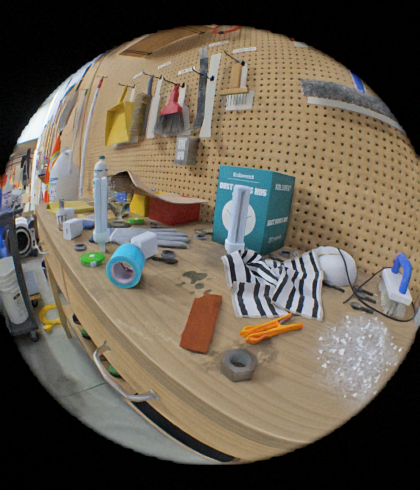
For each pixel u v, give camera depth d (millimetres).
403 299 250
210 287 341
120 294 287
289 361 200
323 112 443
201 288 334
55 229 514
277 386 167
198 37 587
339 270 375
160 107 809
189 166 770
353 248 481
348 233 483
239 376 171
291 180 502
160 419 577
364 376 157
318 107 446
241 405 146
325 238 527
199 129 708
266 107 541
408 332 206
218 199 522
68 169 812
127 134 893
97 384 839
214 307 282
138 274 301
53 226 538
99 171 1001
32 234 1949
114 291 292
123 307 261
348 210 472
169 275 362
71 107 1336
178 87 684
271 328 255
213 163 708
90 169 1377
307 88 394
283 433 110
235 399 153
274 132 549
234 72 527
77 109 1619
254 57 498
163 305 280
